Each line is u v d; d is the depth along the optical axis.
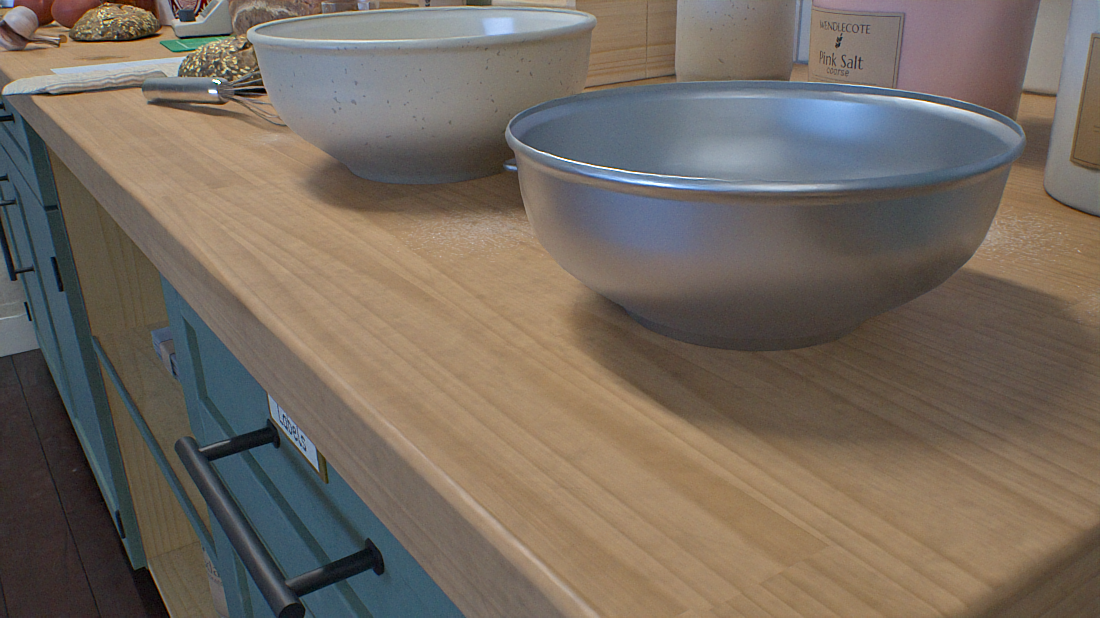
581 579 0.204
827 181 0.244
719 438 0.258
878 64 0.539
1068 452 0.247
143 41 1.257
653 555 0.212
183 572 1.456
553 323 0.335
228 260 0.409
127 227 0.567
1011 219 0.434
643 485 0.238
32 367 2.444
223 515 0.415
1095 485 0.233
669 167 0.404
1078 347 0.306
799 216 0.251
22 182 1.450
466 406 0.279
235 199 0.502
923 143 0.359
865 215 0.252
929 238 0.264
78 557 1.691
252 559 0.385
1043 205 0.453
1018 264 0.379
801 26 0.892
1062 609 0.222
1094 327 0.320
